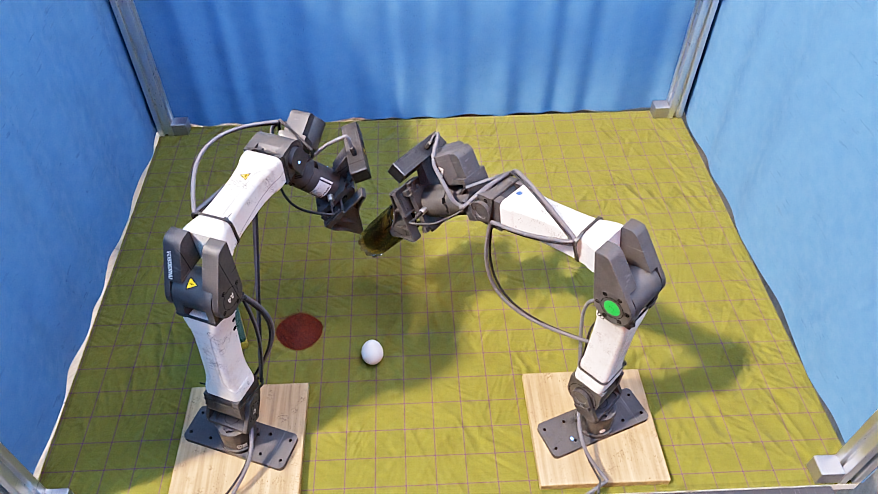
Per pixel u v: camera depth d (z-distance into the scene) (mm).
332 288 1515
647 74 1868
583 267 1546
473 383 1346
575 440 1238
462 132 1885
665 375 1352
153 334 1438
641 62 1835
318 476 1222
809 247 1348
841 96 1221
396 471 1226
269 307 1482
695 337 1412
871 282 1153
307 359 1390
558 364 1373
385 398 1326
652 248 972
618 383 1185
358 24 1723
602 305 984
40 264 1269
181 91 1848
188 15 1683
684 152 1813
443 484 1208
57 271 1332
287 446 1232
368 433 1277
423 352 1397
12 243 1185
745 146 1586
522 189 1068
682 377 1348
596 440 1232
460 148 1102
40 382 1253
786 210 1412
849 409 1237
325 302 1489
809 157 1324
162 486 1214
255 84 1839
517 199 1050
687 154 1807
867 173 1166
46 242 1303
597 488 1175
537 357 1385
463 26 1738
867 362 1182
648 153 1812
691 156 1801
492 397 1324
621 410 1271
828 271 1282
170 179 1770
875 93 1139
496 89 1871
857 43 1173
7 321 1166
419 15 1712
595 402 1157
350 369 1372
